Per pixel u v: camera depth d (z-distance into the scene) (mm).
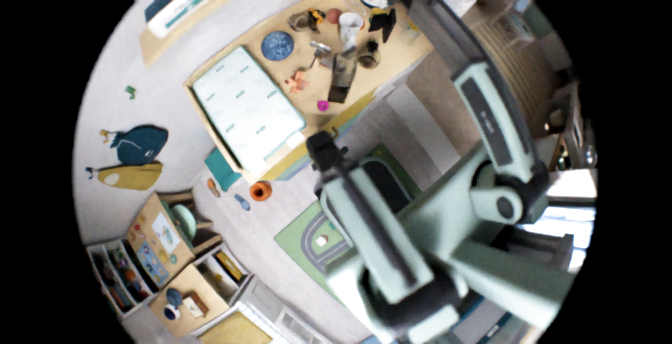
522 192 306
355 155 1581
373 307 323
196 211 1462
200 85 610
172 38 285
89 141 313
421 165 1621
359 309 441
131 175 647
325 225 1536
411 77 1649
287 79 626
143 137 575
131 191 771
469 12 1791
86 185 373
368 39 710
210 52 595
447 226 466
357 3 716
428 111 1647
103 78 244
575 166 1134
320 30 697
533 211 303
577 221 397
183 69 556
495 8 1883
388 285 317
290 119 631
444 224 466
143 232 945
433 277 307
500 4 1924
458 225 469
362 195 414
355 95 695
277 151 667
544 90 1871
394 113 1620
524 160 316
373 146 1594
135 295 797
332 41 698
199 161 1252
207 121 603
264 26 641
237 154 618
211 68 620
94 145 352
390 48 716
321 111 684
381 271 332
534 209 304
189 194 1422
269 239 1504
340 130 1099
